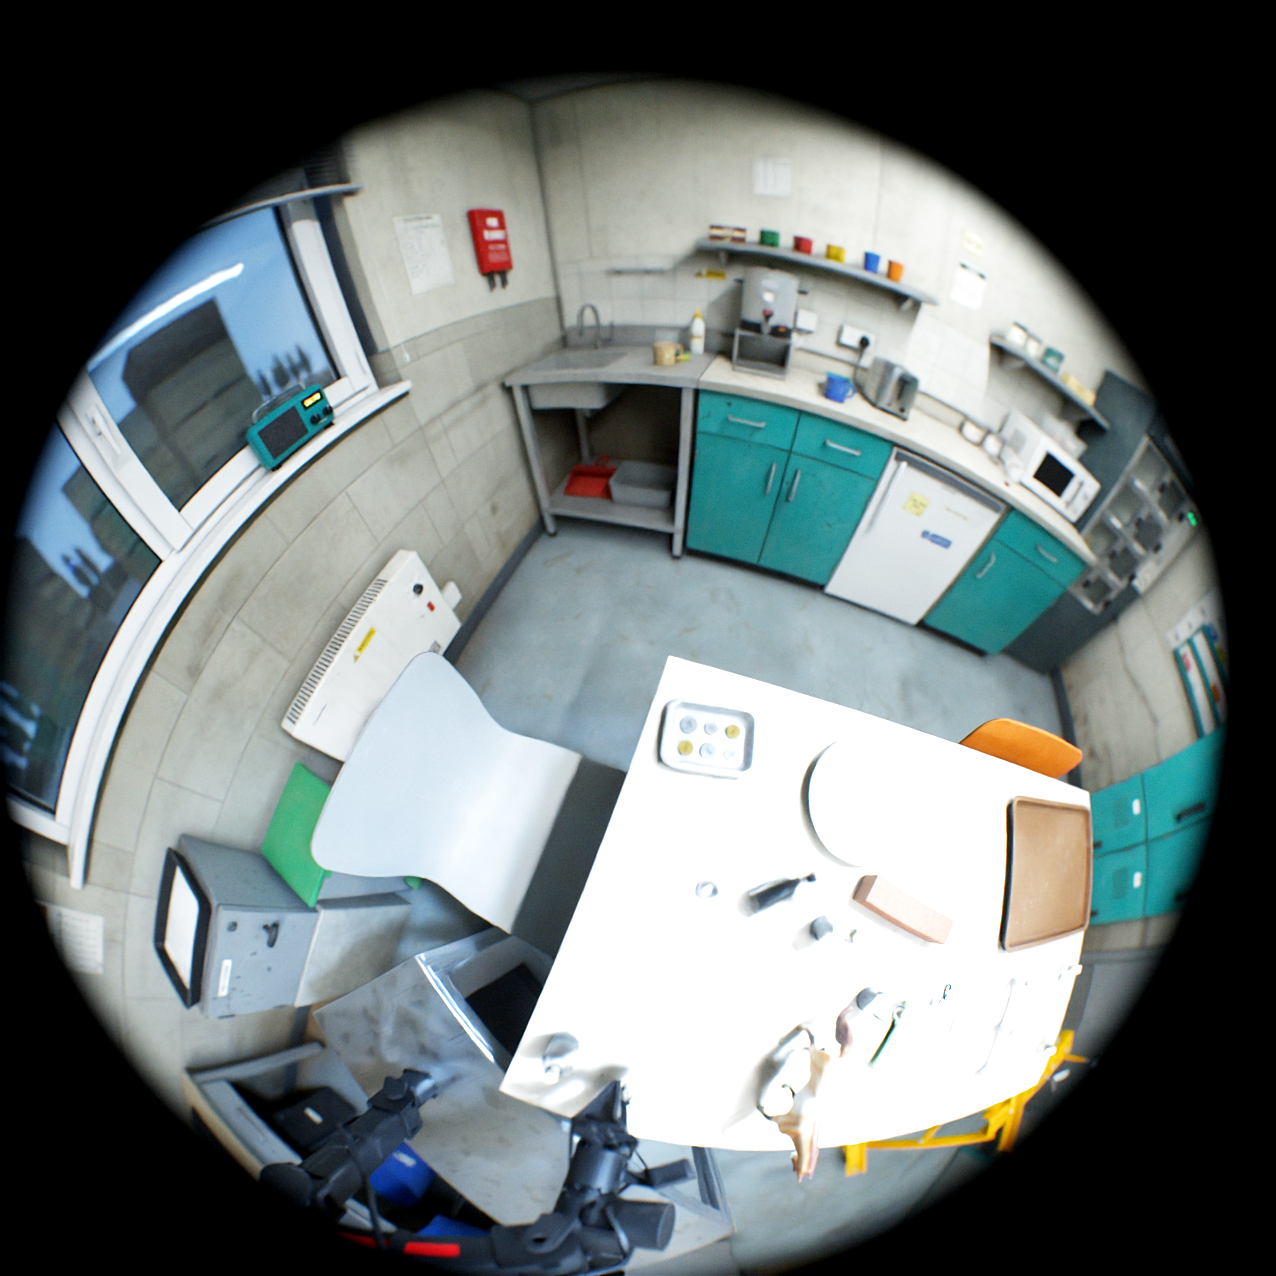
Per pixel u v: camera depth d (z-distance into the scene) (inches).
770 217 19.44
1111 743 24.59
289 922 20.37
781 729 20.29
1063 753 14.69
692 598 62.42
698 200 20.06
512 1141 9.67
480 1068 12.82
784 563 57.64
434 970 16.90
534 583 66.73
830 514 45.49
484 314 32.38
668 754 19.80
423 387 31.52
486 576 60.71
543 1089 11.03
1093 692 32.06
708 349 45.28
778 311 29.70
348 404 25.92
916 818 16.55
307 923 22.60
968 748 18.00
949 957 11.66
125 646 11.39
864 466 36.33
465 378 36.71
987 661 51.77
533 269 33.53
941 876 14.44
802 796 18.28
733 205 19.38
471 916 40.06
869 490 38.91
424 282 21.38
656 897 16.49
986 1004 8.71
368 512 33.11
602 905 16.46
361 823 19.73
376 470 31.60
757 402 35.67
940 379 29.95
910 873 15.04
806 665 54.61
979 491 28.97
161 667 14.37
